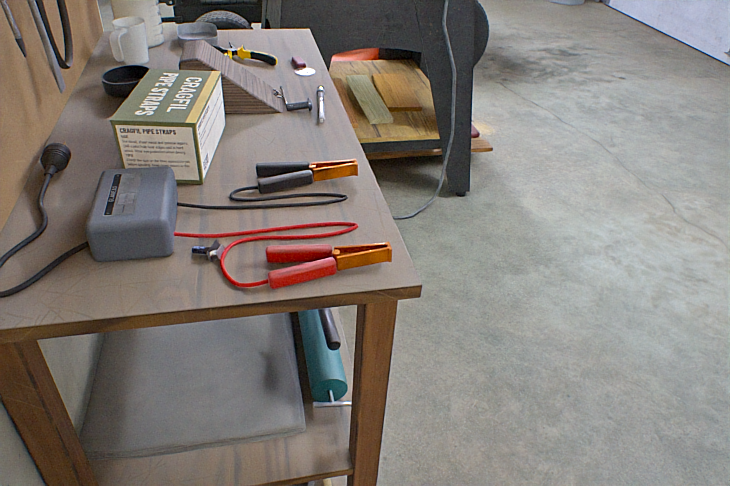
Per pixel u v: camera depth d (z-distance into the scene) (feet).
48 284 1.810
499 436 4.471
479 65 11.452
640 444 4.476
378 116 6.964
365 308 2.006
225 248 1.983
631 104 10.178
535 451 4.379
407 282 1.905
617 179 7.923
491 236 6.663
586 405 4.756
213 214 2.170
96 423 2.674
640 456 4.390
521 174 7.902
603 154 8.524
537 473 4.230
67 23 2.815
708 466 4.349
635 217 7.152
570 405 4.748
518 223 6.912
